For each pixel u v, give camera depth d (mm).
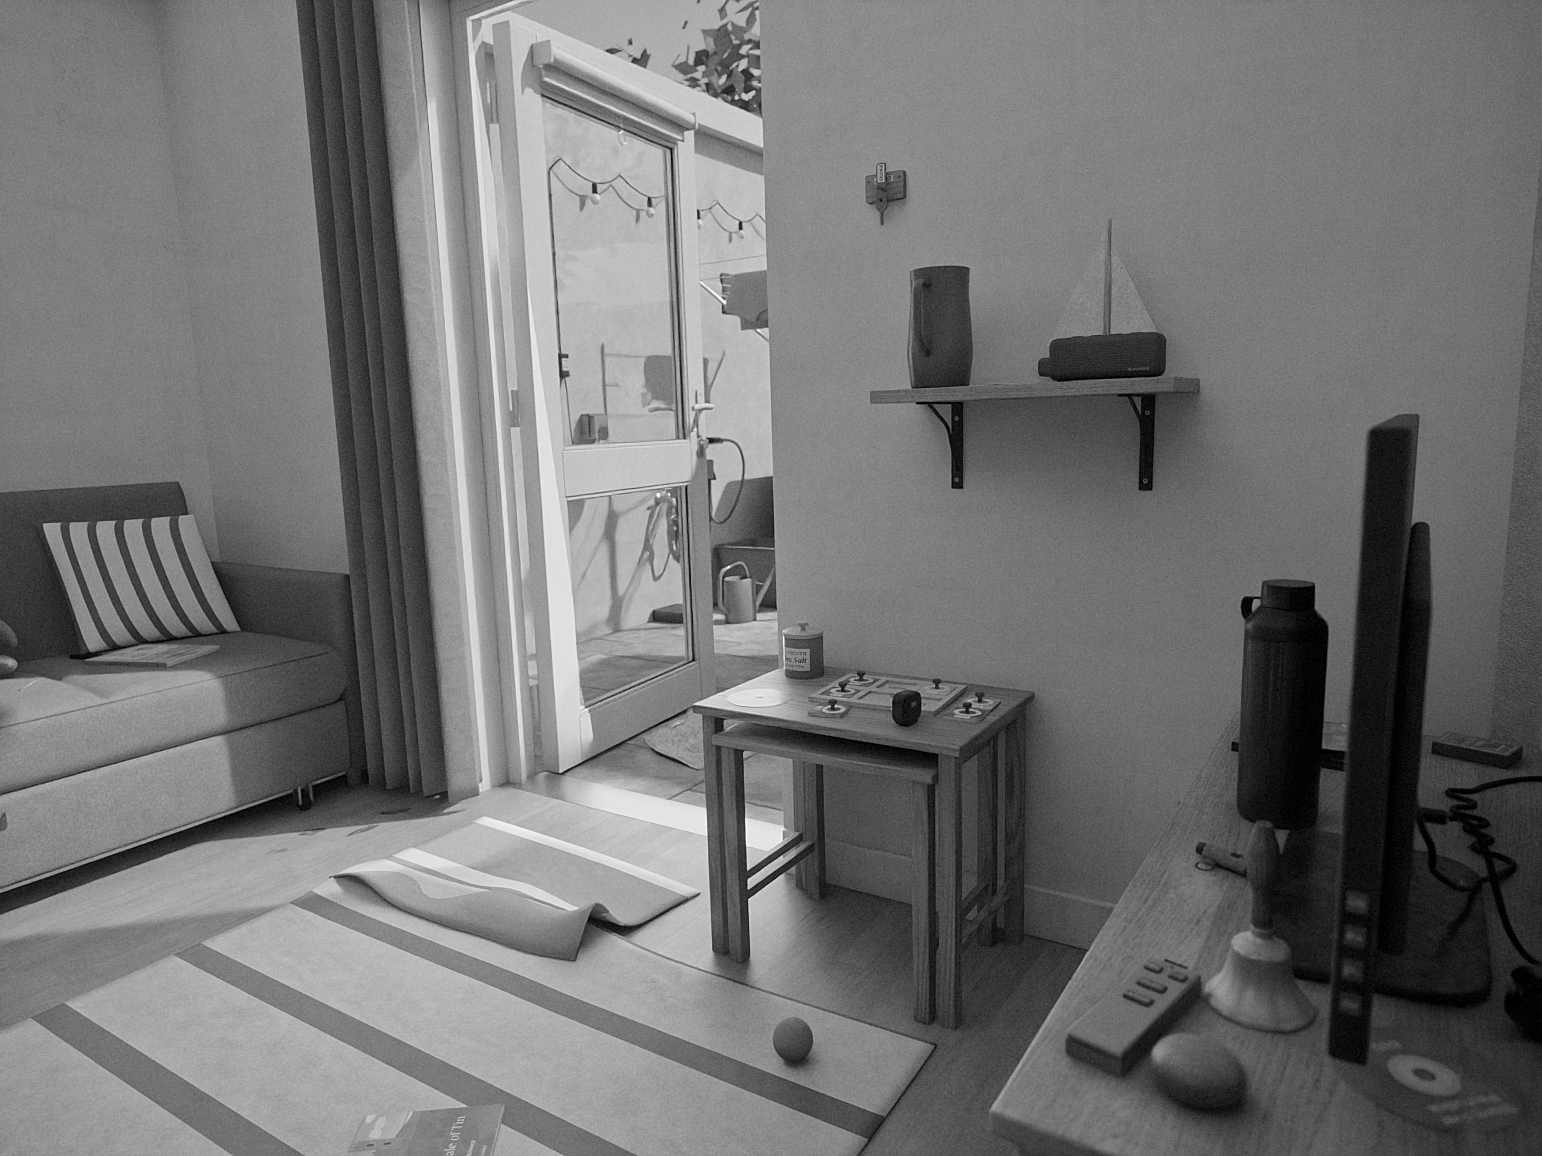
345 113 2413
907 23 1798
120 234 3041
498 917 1995
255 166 2918
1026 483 1806
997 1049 1582
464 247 2616
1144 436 1650
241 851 2430
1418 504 1486
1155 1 1576
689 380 3401
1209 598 1666
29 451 2877
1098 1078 749
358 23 2349
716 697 1859
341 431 2610
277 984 1824
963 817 1978
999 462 1828
